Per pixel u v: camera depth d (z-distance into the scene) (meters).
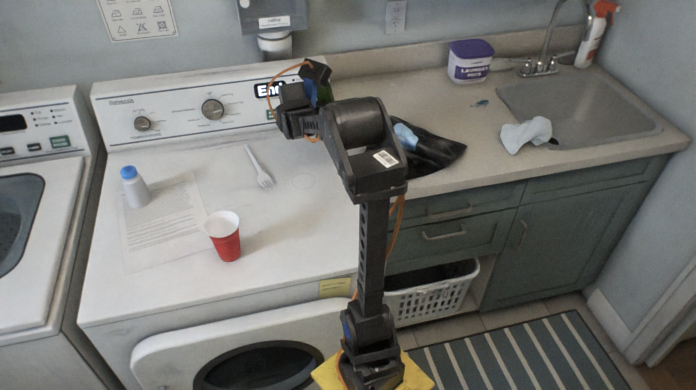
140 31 1.436
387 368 0.847
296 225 1.192
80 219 1.223
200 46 1.518
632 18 1.604
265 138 1.452
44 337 0.999
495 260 1.717
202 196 1.267
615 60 1.708
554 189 1.494
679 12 1.431
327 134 0.645
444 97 1.623
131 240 1.153
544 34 1.793
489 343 1.937
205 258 1.115
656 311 1.691
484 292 1.858
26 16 1.336
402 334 1.969
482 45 1.661
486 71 1.665
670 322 1.652
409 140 1.341
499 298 1.894
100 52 1.454
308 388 1.365
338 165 0.611
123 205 1.240
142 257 1.115
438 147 1.336
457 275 1.935
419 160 1.369
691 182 1.488
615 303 1.918
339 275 1.105
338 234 1.170
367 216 0.641
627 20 1.626
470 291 1.977
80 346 1.096
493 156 1.393
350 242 1.152
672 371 1.855
